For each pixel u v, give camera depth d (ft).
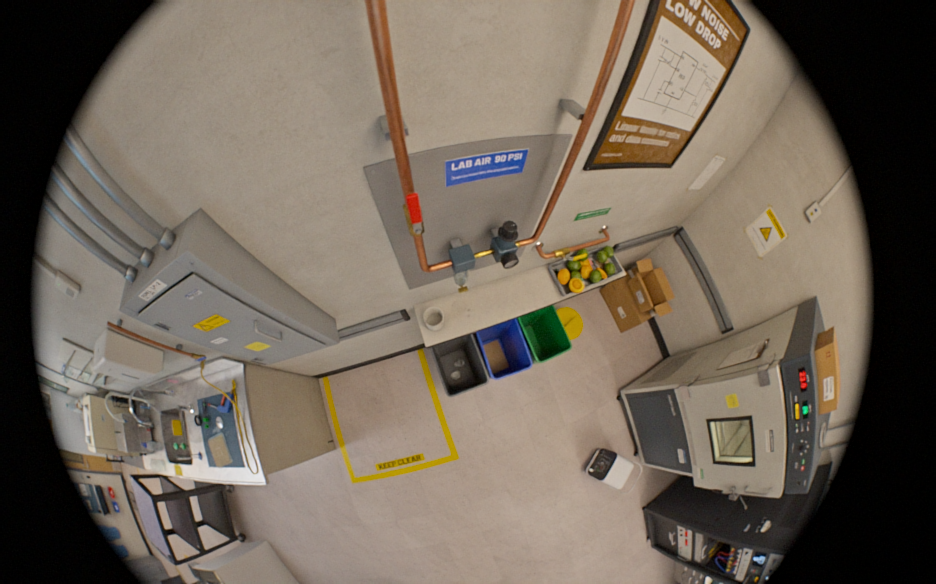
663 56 0.760
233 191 1.044
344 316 3.202
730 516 1.485
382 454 5.343
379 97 0.973
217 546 2.392
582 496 4.758
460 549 4.315
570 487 4.898
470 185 1.793
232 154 0.851
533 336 6.447
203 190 0.903
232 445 2.702
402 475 5.148
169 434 2.689
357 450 5.355
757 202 2.096
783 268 1.798
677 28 0.473
